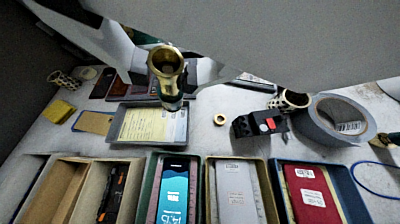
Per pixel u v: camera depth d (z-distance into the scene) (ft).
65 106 1.034
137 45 1.360
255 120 0.549
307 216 0.514
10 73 0.950
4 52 0.922
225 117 0.790
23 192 0.740
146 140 0.817
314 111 0.626
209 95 0.940
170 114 0.891
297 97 0.690
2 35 0.912
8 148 0.943
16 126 0.982
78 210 0.564
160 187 0.646
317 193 0.545
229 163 0.654
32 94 1.071
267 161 0.668
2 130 0.914
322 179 0.566
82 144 0.894
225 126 0.800
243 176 0.616
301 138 0.699
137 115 0.928
